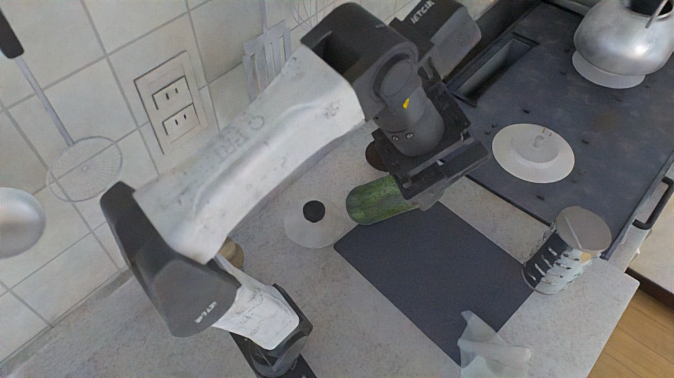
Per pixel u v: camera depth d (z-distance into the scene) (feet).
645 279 5.742
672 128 3.540
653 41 3.446
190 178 1.238
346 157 3.319
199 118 2.231
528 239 2.965
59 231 1.988
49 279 2.090
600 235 2.408
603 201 3.155
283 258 2.853
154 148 2.133
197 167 1.246
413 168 1.740
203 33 1.996
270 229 2.968
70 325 2.278
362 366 2.502
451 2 1.429
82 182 1.941
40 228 1.576
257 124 1.250
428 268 2.825
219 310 1.455
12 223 1.585
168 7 1.807
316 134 1.305
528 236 2.978
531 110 3.627
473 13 4.108
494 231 2.993
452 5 1.422
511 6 4.660
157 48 1.866
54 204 1.897
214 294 1.375
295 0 2.315
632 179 3.264
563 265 2.485
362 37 1.268
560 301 2.736
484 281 2.786
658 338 5.552
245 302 1.692
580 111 3.628
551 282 2.622
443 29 1.429
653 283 5.709
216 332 2.591
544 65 3.925
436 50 1.430
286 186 3.114
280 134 1.234
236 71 2.264
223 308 1.464
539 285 2.687
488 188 3.200
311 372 2.447
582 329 2.646
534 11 4.346
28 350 2.210
